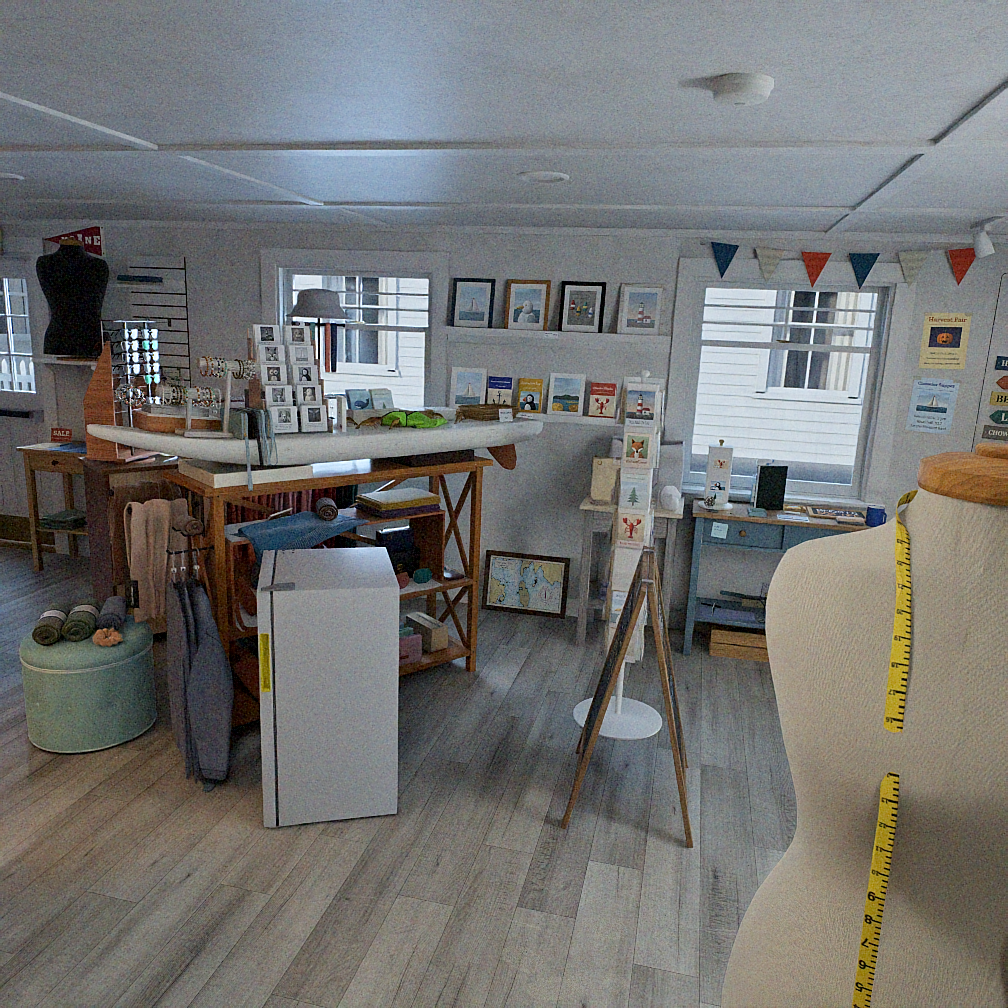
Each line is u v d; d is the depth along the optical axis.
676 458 4.373
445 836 2.742
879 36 1.429
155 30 1.559
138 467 3.947
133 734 3.247
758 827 2.868
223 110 2.160
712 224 4.031
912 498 0.869
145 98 2.071
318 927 2.311
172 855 2.588
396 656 2.696
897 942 0.811
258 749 3.237
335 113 2.140
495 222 4.330
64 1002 2.026
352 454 3.250
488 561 4.904
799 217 3.664
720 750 3.384
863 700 0.756
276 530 3.246
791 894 0.896
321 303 3.390
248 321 4.977
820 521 4.084
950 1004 0.794
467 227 4.526
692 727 3.570
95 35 1.603
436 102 1.989
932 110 1.873
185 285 5.013
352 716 2.707
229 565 3.142
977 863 0.745
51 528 5.185
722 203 3.360
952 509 0.774
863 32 1.413
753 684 4.034
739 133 2.168
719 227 4.135
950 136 2.047
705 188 3.024
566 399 4.585
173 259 4.986
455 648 4.017
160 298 5.062
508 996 2.102
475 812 2.884
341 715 2.697
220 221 4.860
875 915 0.767
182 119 2.283
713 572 4.631
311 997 2.073
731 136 2.205
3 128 2.505
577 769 2.881
